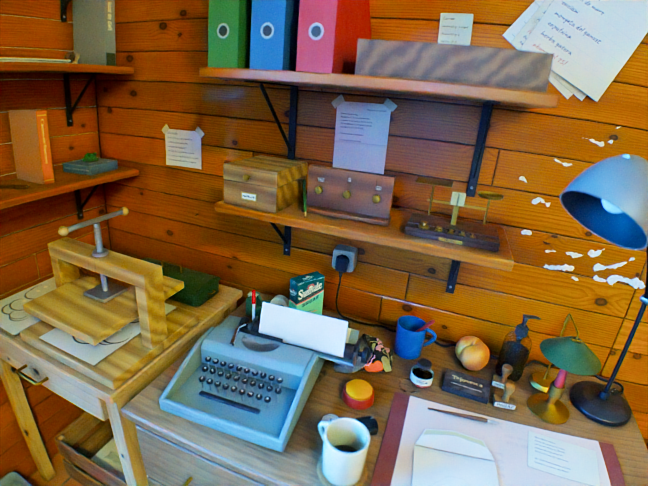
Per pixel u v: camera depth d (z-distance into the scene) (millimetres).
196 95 1146
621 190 512
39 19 1025
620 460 686
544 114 844
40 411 1265
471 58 624
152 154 1275
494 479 650
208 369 814
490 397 869
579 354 743
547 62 585
